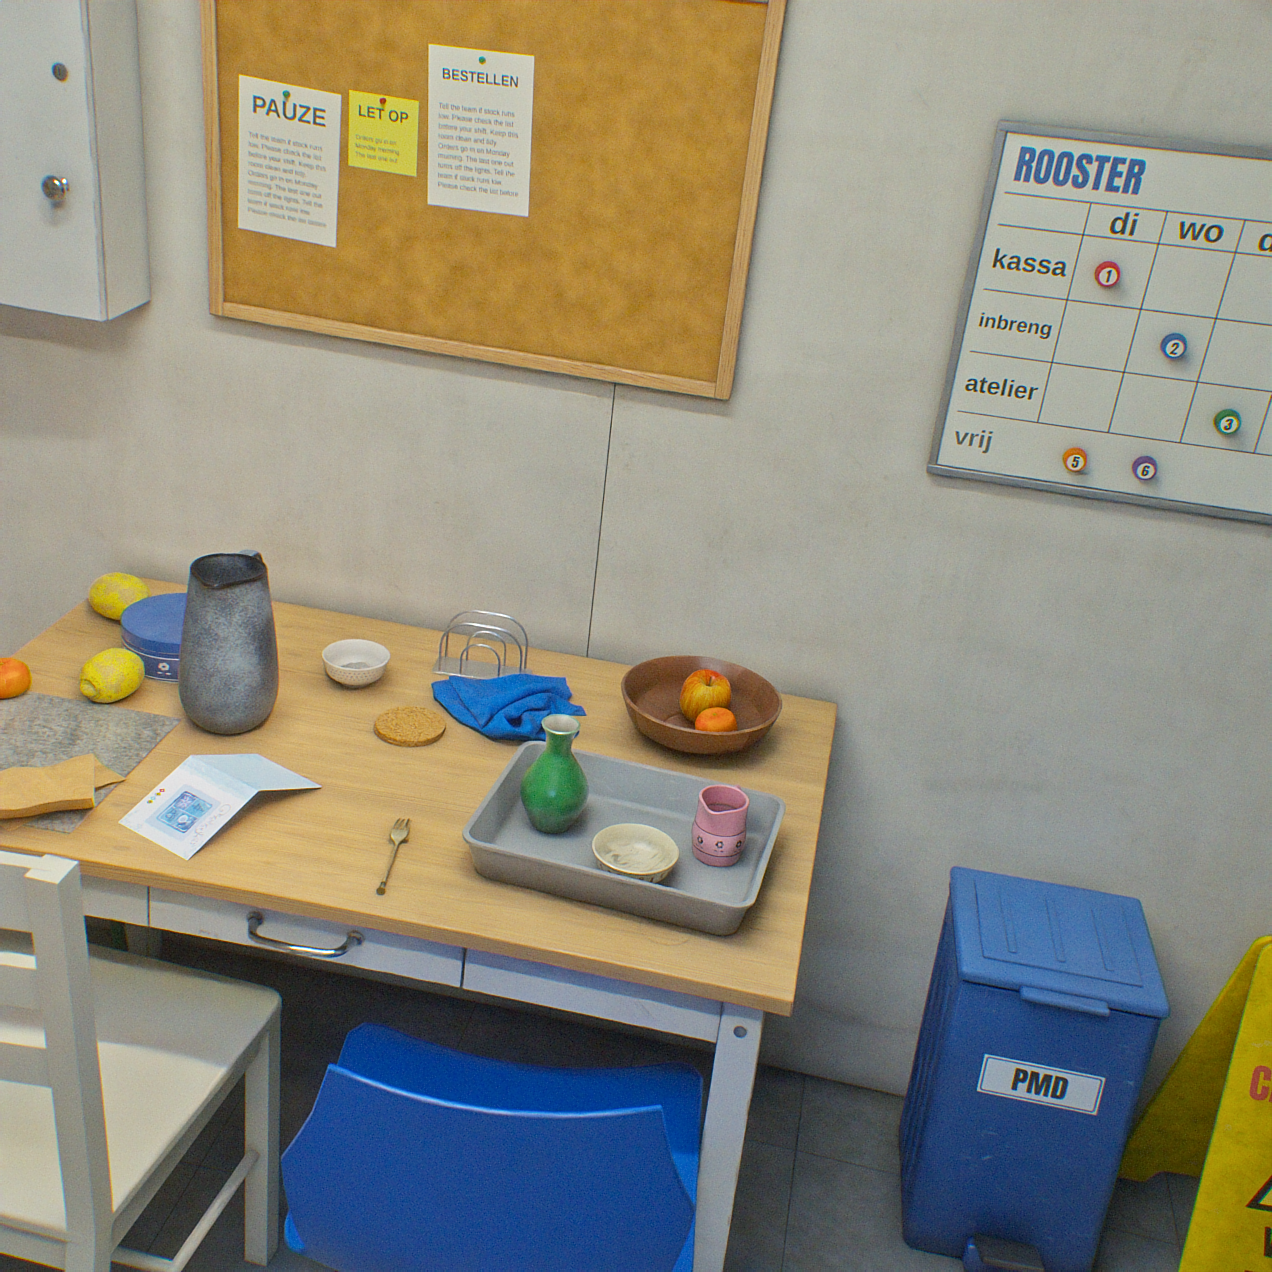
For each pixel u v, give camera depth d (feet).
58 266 7.577
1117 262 7.111
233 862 6.449
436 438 8.106
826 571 7.999
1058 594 7.822
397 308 7.812
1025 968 7.568
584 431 7.938
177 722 7.360
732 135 7.188
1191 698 7.914
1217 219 6.971
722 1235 6.683
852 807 8.520
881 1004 8.993
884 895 8.703
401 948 6.432
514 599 8.396
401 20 7.265
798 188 7.273
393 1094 5.110
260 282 7.894
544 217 7.494
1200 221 6.986
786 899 6.609
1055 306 7.232
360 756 7.266
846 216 7.283
